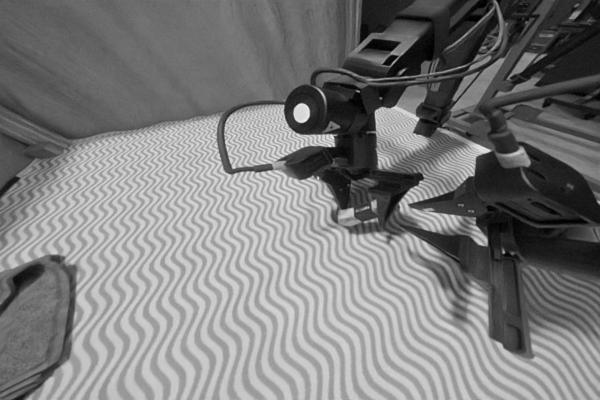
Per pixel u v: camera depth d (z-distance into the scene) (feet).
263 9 1.676
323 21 1.957
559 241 0.354
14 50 1.204
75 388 0.596
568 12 15.279
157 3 1.346
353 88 0.736
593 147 5.194
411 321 0.727
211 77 1.846
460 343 0.680
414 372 0.625
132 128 1.839
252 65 1.944
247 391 0.592
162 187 1.262
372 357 0.651
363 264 0.888
